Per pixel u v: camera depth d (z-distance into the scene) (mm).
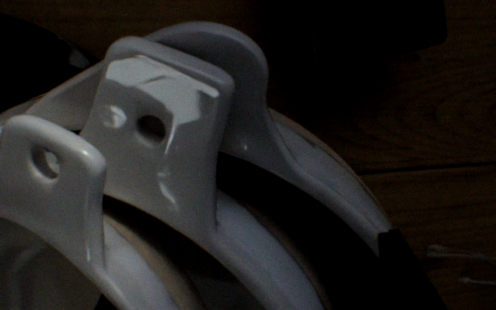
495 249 564
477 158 546
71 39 402
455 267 547
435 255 518
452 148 534
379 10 436
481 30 534
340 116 487
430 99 520
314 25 426
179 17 429
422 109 517
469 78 534
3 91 372
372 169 503
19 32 370
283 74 464
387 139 506
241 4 446
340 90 485
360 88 492
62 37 400
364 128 496
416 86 513
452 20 521
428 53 514
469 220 549
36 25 379
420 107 516
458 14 523
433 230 534
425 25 462
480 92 540
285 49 445
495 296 570
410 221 523
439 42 469
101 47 410
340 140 489
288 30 439
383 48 449
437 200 532
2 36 369
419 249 530
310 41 429
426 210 529
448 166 540
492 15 537
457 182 539
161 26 424
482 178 550
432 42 466
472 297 559
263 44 455
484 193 553
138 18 418
